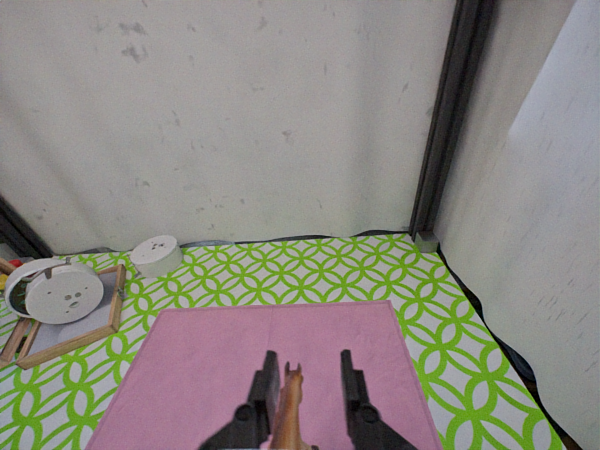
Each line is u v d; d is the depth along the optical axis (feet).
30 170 1.908
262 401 0.451
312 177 1.901
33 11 1.341
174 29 1.376
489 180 1.316
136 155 1.798
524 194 1.136
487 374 1.194
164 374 1.340
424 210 1.829
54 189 2.021
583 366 0.902
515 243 1.213
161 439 1.106
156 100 1.615
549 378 1.064
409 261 1.850
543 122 1.002
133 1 1.324
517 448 0.974
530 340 1.179
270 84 1.530
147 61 1.488
